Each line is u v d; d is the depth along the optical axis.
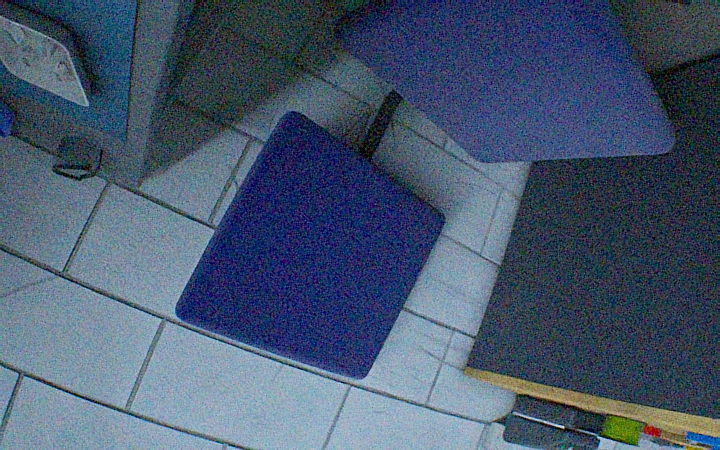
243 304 0.772
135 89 0.371
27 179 0.761
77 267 0.792
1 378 0.711
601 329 0.852
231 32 0.957
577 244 1.005
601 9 0.536
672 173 0.858
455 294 1.141
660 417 0.665
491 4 0.581
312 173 0.806
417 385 1.078
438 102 0.859
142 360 0.829
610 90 0.648
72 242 0.792
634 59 0.601
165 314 0.856
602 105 0.688
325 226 0.838
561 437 0.917
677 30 0.962
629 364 0.764
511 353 1.022
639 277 0.830
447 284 1.133
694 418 0.615
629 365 0.763
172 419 0.841
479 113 0.845
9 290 0.734
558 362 0.901
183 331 0.868
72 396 0.765
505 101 0.780
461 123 0.901
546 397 0.925
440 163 1.152
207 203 0.908
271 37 0.989
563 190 1.119
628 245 0.884
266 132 0.970
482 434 1.155
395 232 0.932
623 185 0.960
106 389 0.794
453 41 0.682
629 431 0.789
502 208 1.227
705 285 0.703
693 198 0.793
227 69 0.942
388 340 1.054
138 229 0.847
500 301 1.133
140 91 0.372
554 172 1.176
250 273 0.771
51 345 0.759
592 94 0.674
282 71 0.994
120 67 0.332
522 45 0.635
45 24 0.277
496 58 0.684
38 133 0.674
